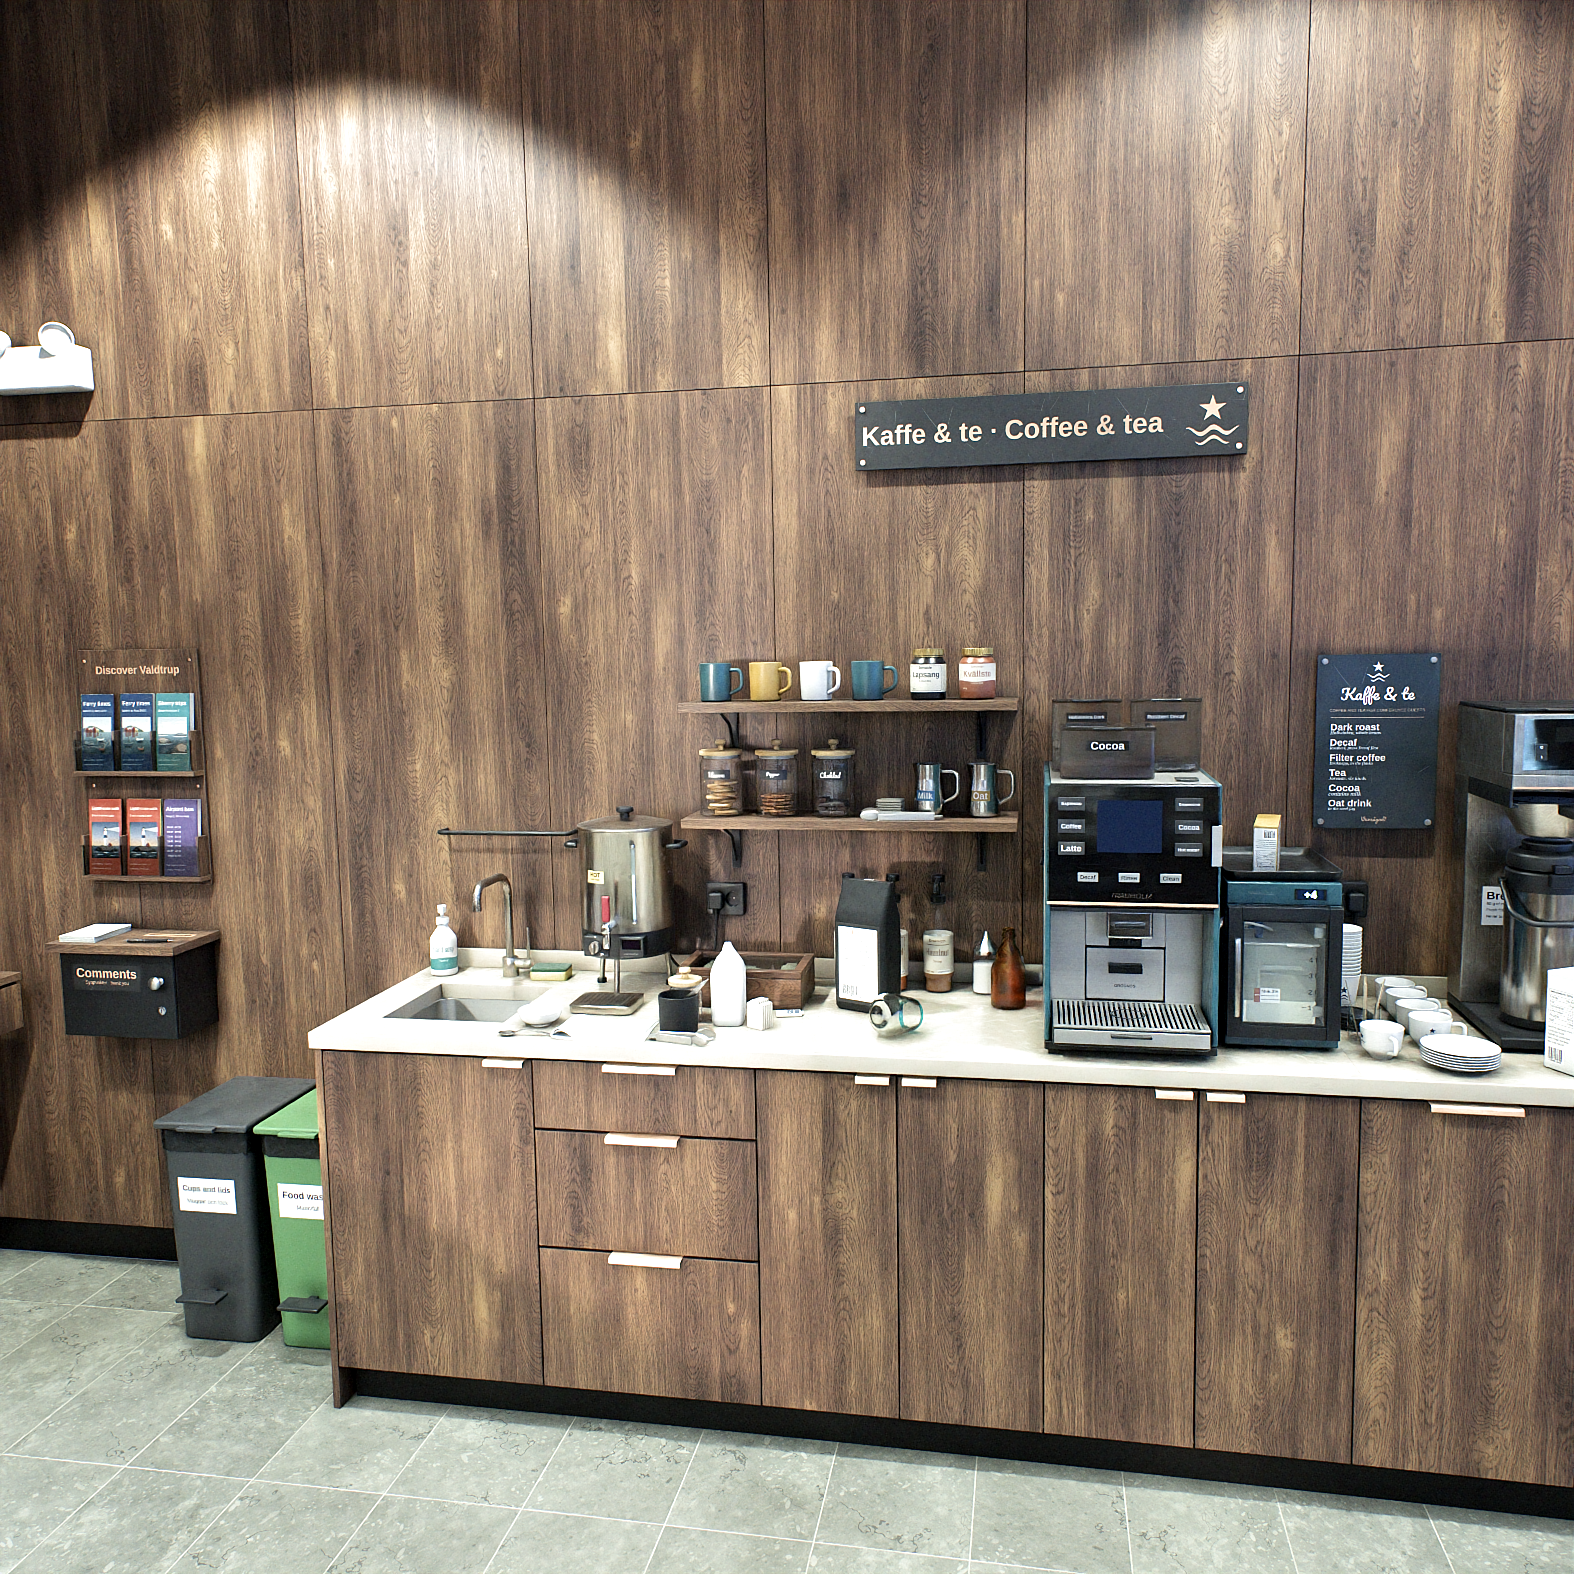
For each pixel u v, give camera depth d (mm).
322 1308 3222
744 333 3195
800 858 3317
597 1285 2892
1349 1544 2547
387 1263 2985
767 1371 2839
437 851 3502
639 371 3254
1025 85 3013
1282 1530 2587
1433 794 2996
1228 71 2931
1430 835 3030
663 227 3204
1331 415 2969
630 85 3180
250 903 3625
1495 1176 2511
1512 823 2723
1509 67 2829
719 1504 2687
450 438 3366
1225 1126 2596
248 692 3554
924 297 3107
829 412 3178
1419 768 2995
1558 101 2819
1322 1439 2630
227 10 3349
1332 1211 2576
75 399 3551
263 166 3378
